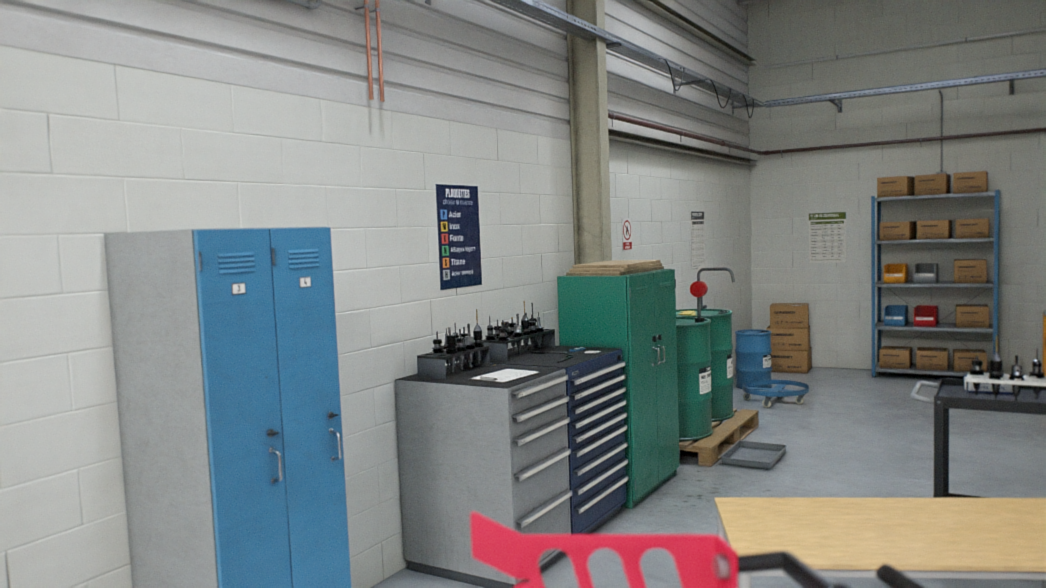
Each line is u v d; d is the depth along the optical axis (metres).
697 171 8.220
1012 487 5.149
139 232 2.703
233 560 2.690
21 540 2.595
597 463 4.560
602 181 5.737
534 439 4.007
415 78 4.296
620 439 4.904
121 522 2.889
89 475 2.787
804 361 9.273
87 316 2.775
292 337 2.903
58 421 2.694
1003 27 8.414
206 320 2.590
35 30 2.617
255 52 3.385
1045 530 2.605
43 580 2.656
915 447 6.128
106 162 2.828
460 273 4.662
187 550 2.726
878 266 9.230
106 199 2.829
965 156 8.697
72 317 2.730
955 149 8.739
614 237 6.495
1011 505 2.840
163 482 2.761
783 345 9.370
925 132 8.873
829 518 2.783
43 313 2.648
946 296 8.913
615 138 6.329
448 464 4.009
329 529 3.072
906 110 8.949
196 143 3.141
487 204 4.904
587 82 5.782
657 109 7.301
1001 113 8.492
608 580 4.012
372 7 4.000
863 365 9.422
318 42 3.690
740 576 2.465
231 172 3.284
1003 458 5.768
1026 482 5.234
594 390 4.517
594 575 4.076
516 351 4.948
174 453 2.714
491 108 4.956
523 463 3.918
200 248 2.568
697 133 8.230
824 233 9.510
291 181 3.561
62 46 2.692
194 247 2.567
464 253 4.695
